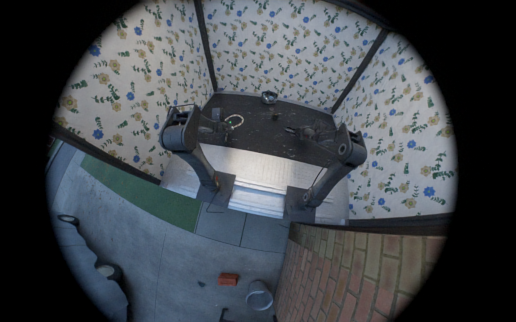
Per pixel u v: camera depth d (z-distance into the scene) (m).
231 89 0.987
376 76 0.356
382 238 0.241
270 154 0.712
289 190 0.582
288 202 0.549
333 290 0.339
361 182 0.525
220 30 0.457
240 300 0.900
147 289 0.812
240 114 0.850
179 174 0.652
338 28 0.296
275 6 0.283
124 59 0.186
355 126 0.613
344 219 0.527
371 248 0.270
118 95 0.238
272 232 1.252
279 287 0.926
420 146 0.188
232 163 0.686
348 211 0.576
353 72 0.511
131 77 0.254
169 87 0.483
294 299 0.587
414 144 0.214
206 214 1.314
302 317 0.400
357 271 0.280
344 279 0.320
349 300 0.232
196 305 0.825
